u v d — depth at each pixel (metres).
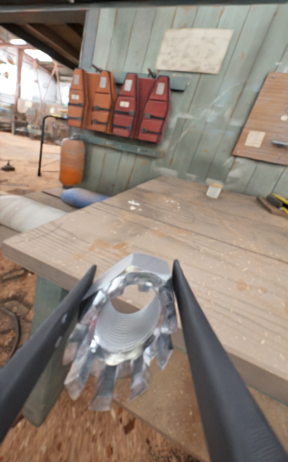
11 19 1.088
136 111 0.783
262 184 0.778
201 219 0.378
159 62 0.801
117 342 0.060
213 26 0.709
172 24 0.754
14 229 0.551
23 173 1.936
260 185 0.781
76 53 1.494
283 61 0.663
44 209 0.602
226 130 0.777
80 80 0.818
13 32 1.274
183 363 0.415
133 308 0.152
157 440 0.363
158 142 0.812
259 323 0.157
